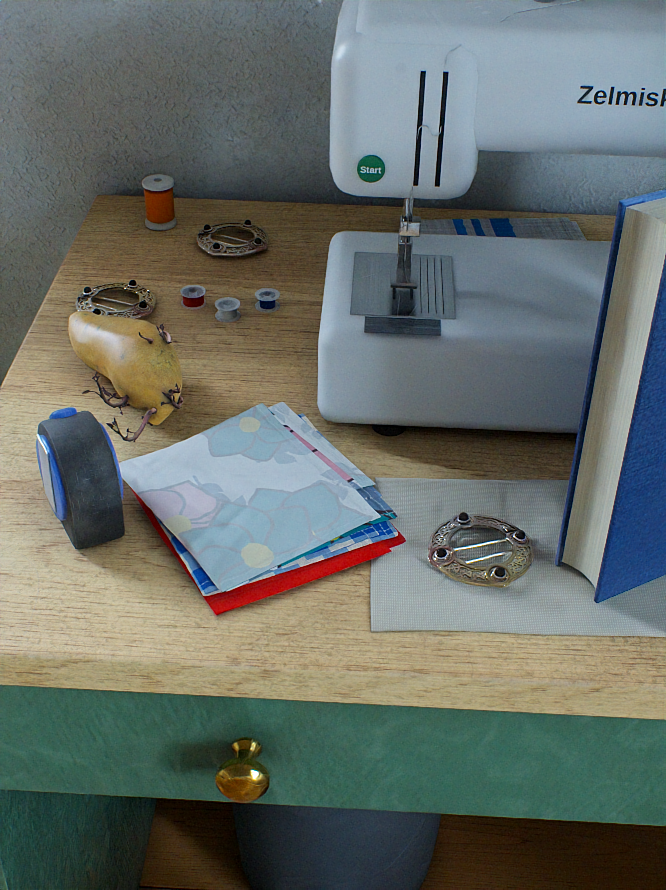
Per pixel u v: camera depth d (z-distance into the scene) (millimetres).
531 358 775
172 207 1065
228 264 1020
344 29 708
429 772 709
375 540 726
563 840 1439
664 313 579
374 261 851
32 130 1113
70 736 706
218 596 686
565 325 786
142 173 1133
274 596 691
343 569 711
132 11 1044
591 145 712
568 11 715
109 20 1050
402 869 1294
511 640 666
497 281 833
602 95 691
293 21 1042
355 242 877
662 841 1441
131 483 753
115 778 727
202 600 687
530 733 684
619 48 680
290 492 749
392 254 861
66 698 686
